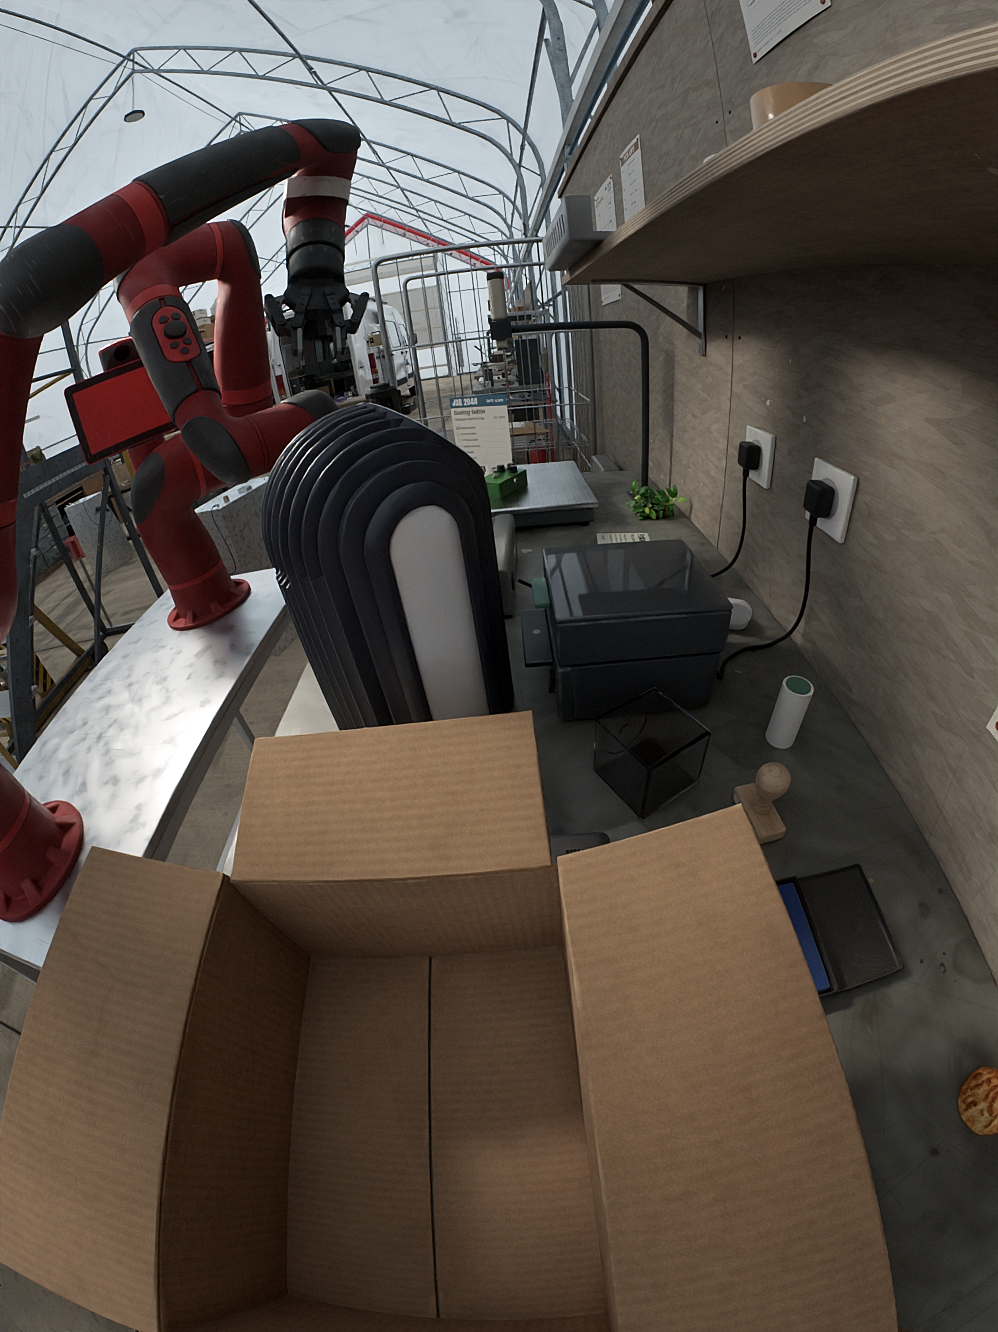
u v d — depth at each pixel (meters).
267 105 3.994
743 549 0.776
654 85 0.502
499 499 1.020
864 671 0.483
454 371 17.592
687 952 0.201
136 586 3.556
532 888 0.285
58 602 3.708
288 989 0.306
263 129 0.274
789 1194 0.102
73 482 1.683
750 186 0.175
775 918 0.196
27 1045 0.137
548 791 0.486
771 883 0.210
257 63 2.466
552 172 1.962
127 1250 0.074
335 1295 0.136
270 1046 0.258
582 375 1.882
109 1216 0.086
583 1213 0.192
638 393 1.237
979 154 0.056
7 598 0.417
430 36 1.904
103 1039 0.162
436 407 9.438
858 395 0.400
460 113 3.564
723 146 0.430
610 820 0.451
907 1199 0.139
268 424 0.525
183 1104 0.159
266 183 0.323
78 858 0.463
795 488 0.577
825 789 0.443
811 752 0.483
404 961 0.352
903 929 0.312
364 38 1.989
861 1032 0.257
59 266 0.211
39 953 0.351
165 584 3.452
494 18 1.508
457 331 16.343
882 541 0.421
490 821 0.286
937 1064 0.214
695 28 0.288
